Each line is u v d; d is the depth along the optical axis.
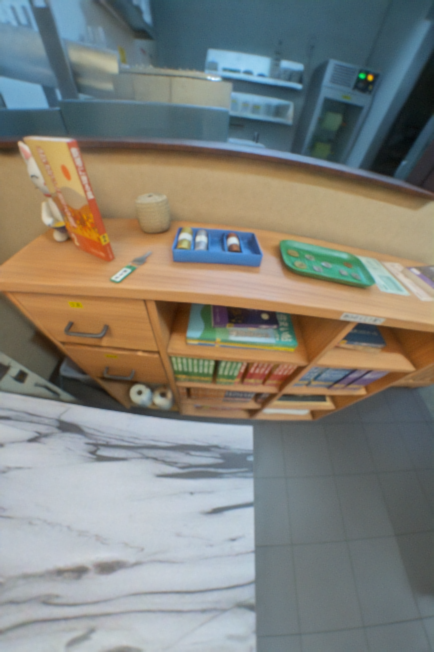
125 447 0.305
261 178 0.378
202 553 0.229
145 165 0.365
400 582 0.653
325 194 0.391
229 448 0.321
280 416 1.033
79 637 0.167
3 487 0.244
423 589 0.638
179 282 0.304
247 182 0.387
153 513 0.253
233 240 0.352
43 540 0.216
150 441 0.316
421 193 0.346
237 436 0.335
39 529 0.222
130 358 0.501
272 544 0.734
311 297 0.313
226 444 0.325
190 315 0.496
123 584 0.200
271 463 0.949
